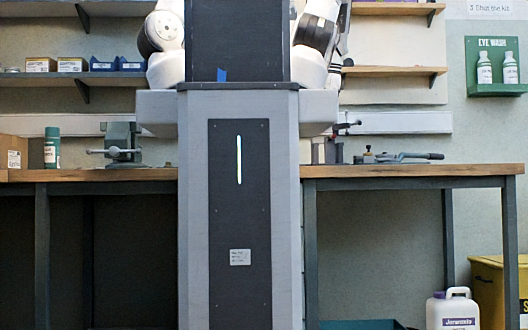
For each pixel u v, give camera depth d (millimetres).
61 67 2081
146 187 1659
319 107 1135
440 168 1690
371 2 2209
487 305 2106
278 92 1036
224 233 1013
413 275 2292
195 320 1002
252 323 1006
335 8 1355
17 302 2169
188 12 1059
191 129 1022
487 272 2096
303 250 1674
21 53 2227
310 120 1132
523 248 2333
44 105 2222
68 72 2035
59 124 2182
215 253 1009
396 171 1679
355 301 2268
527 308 1968
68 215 2204
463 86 2355
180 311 1021
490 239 2325
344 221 2284
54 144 2063
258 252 1015
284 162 1029
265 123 1029
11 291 2170
